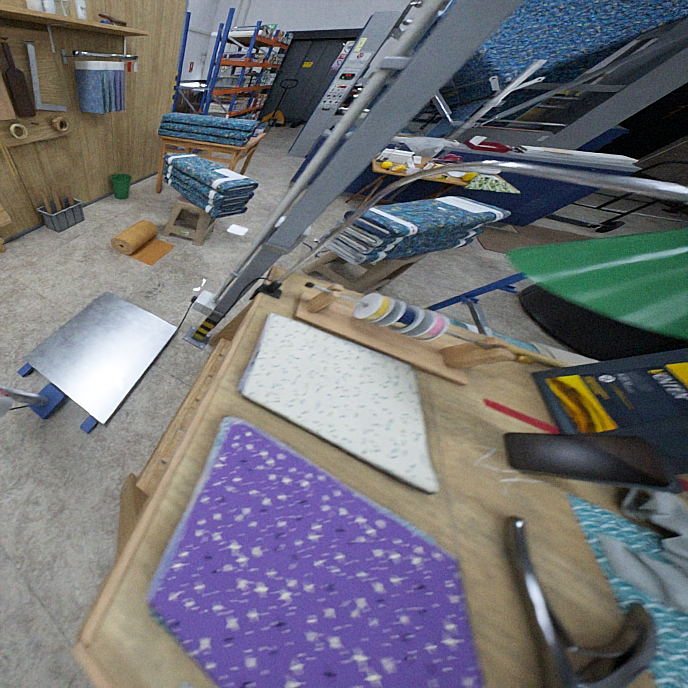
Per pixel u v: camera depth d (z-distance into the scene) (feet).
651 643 0.786
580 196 6.065
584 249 0.655
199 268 5.633
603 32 5.890
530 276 0.695
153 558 0.938
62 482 2.688
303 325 1.717
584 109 8.064
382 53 16.610
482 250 6.422
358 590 0.825
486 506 1.068
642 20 5.693
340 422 1.243
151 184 9.685
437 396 1.430
